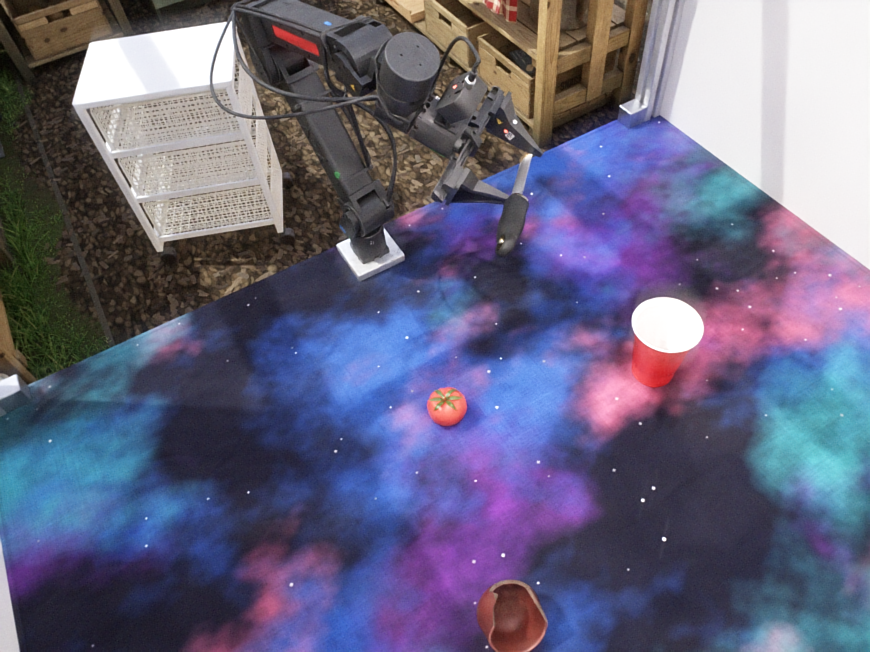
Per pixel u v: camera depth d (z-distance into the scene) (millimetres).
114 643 854
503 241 737
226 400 1059
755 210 1217
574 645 813
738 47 1151
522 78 2506
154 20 3422
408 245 1230
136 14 3473
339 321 1136
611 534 889
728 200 1237
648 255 1172
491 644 773
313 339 1118
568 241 1206
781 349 1039
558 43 2289
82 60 3244
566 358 1058
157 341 1140
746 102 1188
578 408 1004
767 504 897
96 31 3179
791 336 1052
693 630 813
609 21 2340
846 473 914
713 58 1209
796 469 923
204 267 2362
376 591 868
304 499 951
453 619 841
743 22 1120
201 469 991
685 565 859
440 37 2936
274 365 1092
